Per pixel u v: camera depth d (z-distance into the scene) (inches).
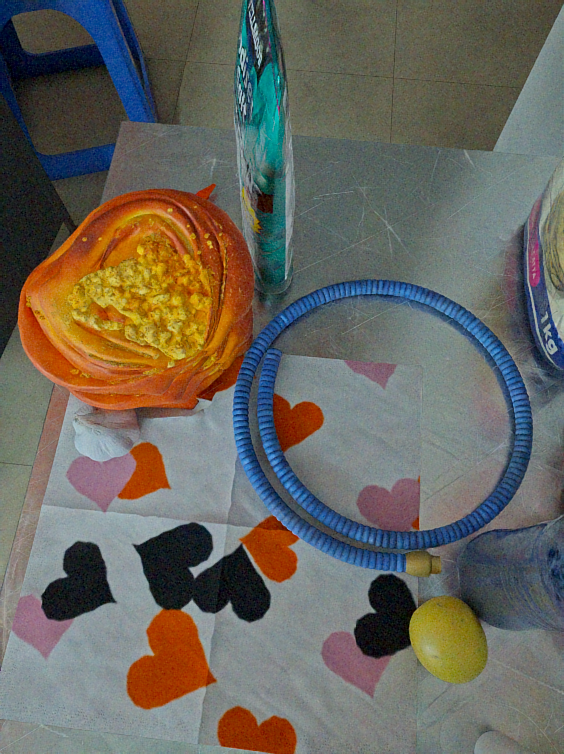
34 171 45.66
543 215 19.14
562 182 17.80
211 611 16.41
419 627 15.12
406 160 22.09
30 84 64.81
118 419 16.86
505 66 65.85
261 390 18.26
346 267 20.43
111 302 11.51
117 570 16.82
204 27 67.95
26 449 50.15
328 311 19.82
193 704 15.60
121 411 17.00
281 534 17.16
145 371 11.81
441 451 18.11
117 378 11.82
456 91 64.53
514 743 14.07
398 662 15.98
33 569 16.83
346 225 21.05
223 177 21.80
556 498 17.60
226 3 69.35
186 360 12.03
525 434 17.79
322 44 67.01
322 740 15.33
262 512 17.40
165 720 15.48
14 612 16.45
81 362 11.69
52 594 16.59
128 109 55.05
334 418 18.45
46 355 12.08
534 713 15.58
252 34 13.47
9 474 49.38
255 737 15.35
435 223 21.08
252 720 15.49
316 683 15.80
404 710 15.57
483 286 20.17
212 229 11.86
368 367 19.06
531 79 40.64
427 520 17.36
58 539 17.13
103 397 15.00
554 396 18.75
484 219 21.15
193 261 11.66
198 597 16.56
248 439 17.70
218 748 15.29
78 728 15.42
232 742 15.31
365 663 15.97
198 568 16.84
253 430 18.30
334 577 16.76
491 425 18.40
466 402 18.67
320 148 22.28
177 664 15.96
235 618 16.37
